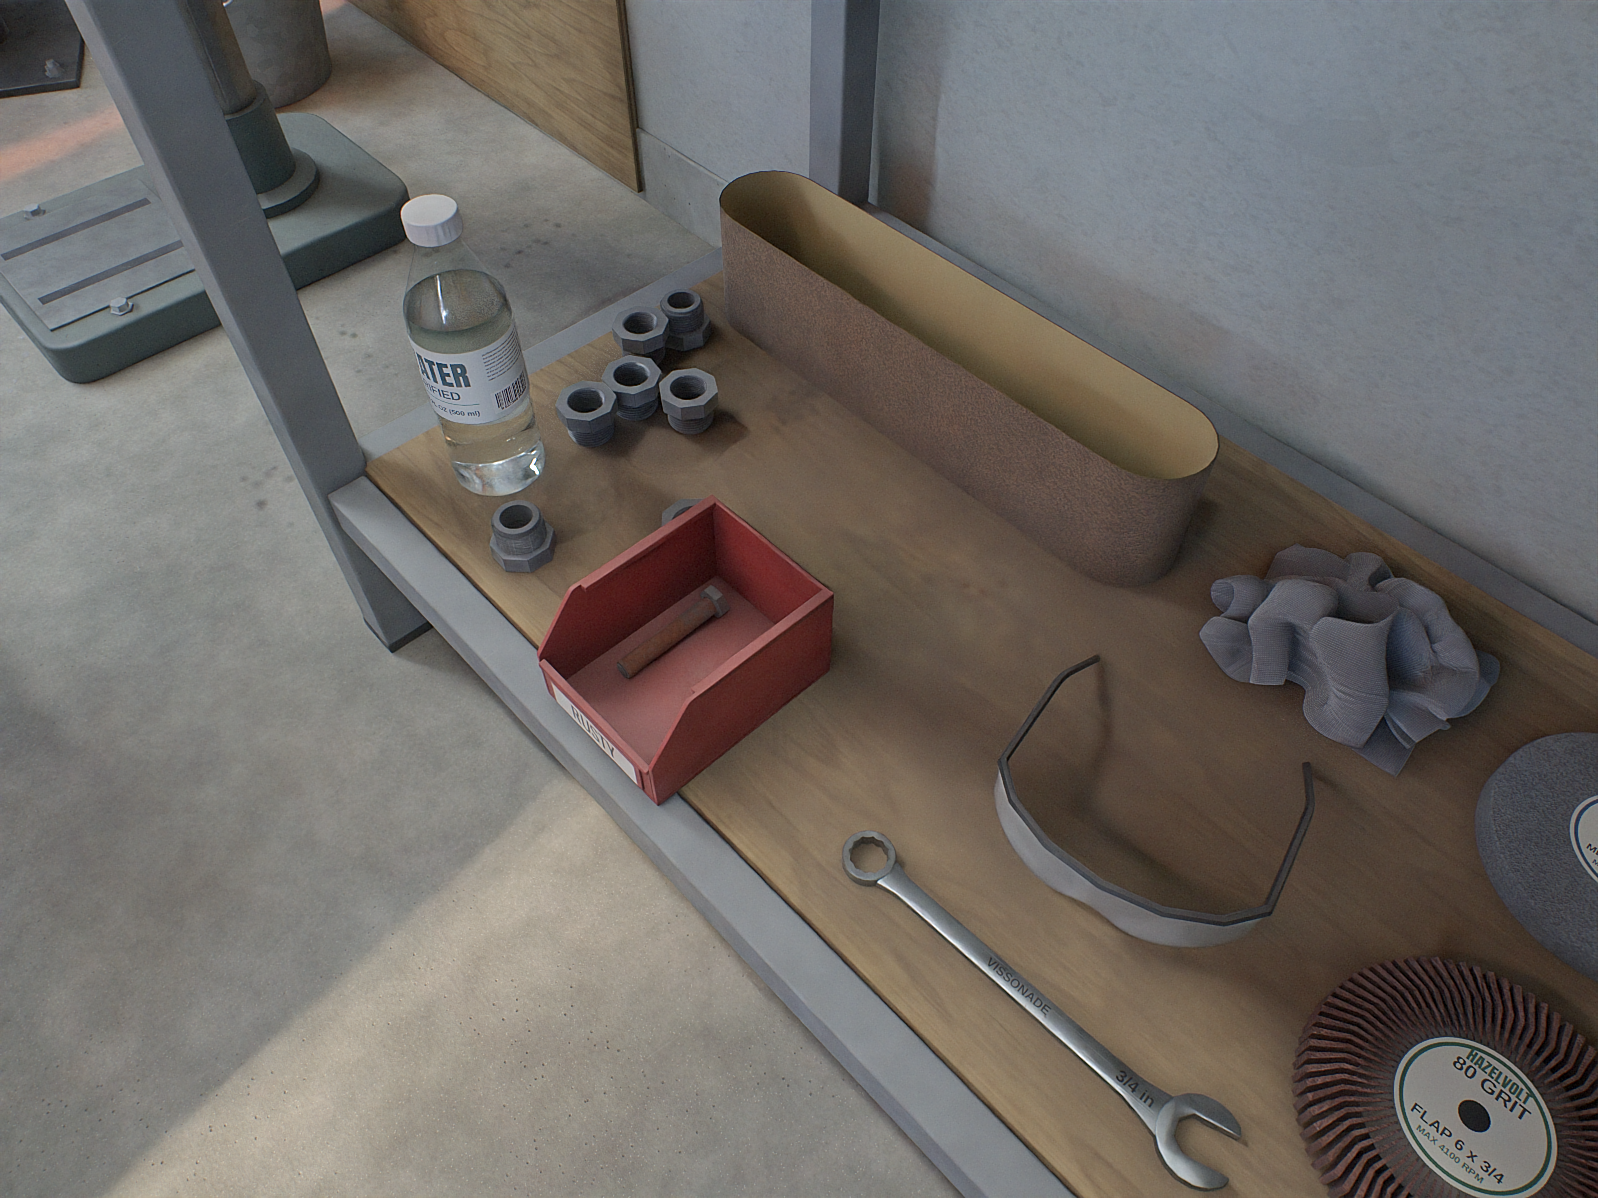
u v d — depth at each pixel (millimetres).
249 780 853
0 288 1145
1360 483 829
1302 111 712
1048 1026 554
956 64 893
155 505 1027
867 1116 710
